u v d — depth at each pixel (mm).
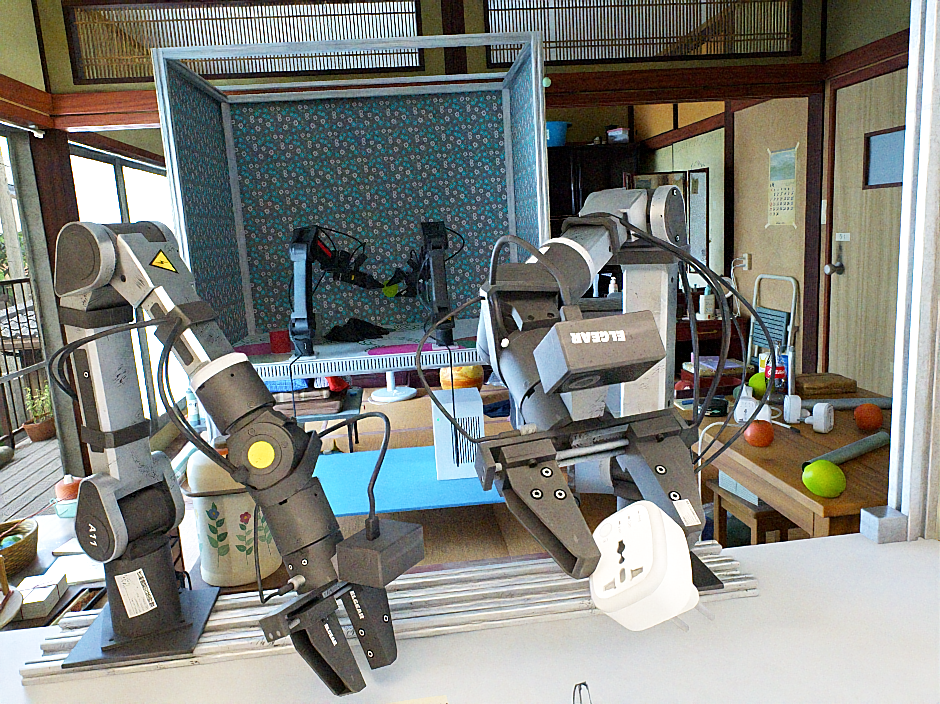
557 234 5494
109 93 2989
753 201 4064
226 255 2893
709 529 2388
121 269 651
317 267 3160
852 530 1295
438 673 695
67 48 2969
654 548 393
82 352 697
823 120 3357
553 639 740
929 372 875
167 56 2216
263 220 3107
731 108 4188
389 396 5178
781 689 641
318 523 624
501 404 4885
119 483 717
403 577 852
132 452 731
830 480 1248
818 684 644
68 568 1957
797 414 1712
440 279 2482
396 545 584
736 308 4370
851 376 3313
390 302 3212
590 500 3120
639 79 3224
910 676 647
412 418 4682
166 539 763
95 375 698
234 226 3058
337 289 3184
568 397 461
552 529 415
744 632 731
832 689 636
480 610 767
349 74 3111
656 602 385
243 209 3092
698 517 431
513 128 3023
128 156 3946
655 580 380
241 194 3081
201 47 2219
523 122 2754
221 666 729
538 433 468
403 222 3155
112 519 701
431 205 3151
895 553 876
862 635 713
